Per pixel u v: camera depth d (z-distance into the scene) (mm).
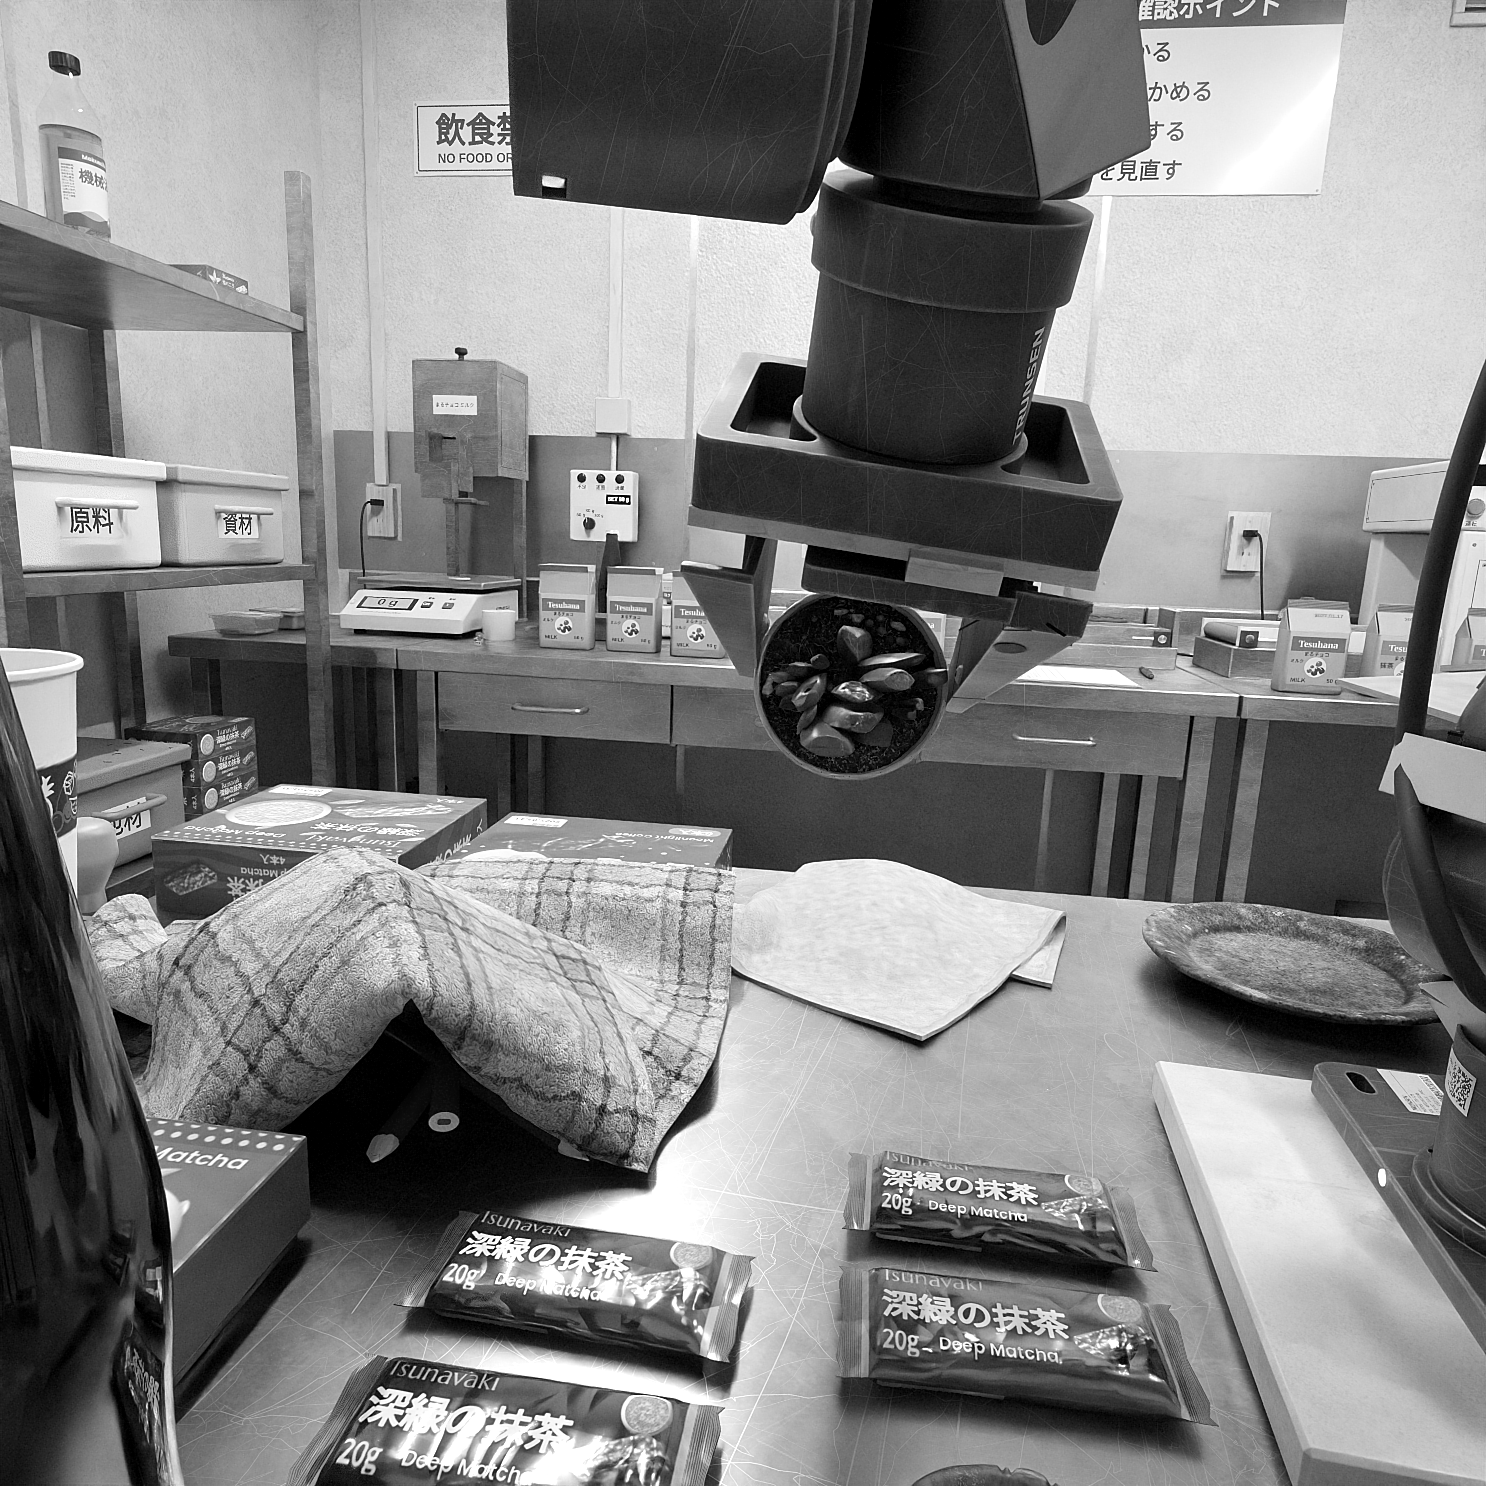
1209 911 608
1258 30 2081
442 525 2523
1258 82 2098
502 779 2562
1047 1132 399
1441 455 2184
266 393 2242
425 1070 427
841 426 239
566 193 203
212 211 2030
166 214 1904
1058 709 1745
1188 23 2096
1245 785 1724
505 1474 231
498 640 2041
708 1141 385
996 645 267
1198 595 2306
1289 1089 404
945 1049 462
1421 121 2074
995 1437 262
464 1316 290
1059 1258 322
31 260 1248
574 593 1912
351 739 2669
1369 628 1704
